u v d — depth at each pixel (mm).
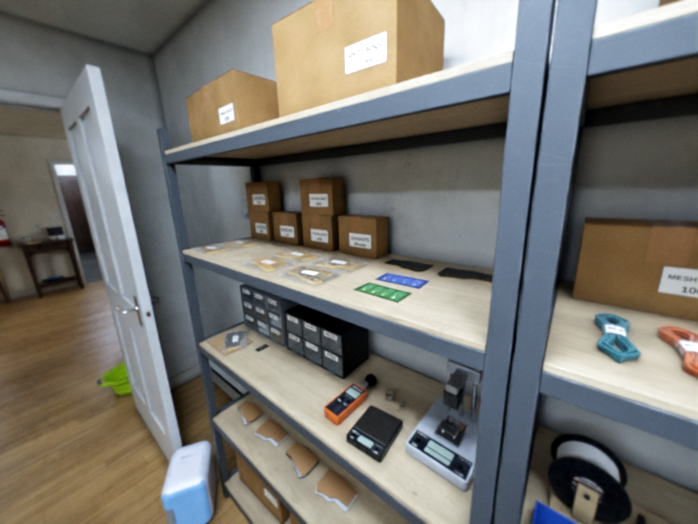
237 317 1831
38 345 2919
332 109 493
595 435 682
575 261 638
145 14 1420
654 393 303
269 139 618
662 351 374
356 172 980
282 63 636
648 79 392
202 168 1720
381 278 695
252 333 1270
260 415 1302
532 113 312
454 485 607
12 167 4066
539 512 520
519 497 413
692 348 353
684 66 349
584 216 612
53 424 1908
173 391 2183
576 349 385
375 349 1095
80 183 1609
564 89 291
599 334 419
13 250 4170
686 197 514
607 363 354
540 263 336
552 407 730
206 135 943
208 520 1296
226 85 798
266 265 824
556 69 292
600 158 577
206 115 914
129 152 1822
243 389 1905
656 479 605
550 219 321
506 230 352
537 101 307
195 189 1844
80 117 1293
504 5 626
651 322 448
